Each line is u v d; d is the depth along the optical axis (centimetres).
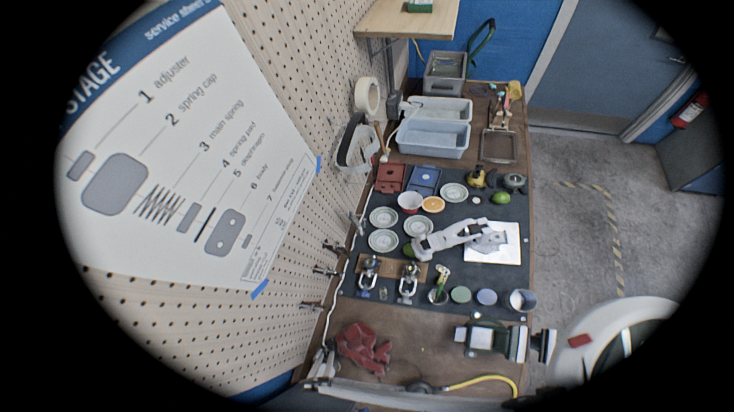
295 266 53.4
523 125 123.3
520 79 184.5
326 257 70.9
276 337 49.0
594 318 23.3
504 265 87.1
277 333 49.3
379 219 98.4
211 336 31.0
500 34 154.8
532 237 92.4
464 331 69.9
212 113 26.8
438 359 72.2
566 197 195.1
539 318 149.1
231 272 34.0
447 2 65.6
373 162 89.2
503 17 143.9
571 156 216.5
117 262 19.0
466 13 146.0
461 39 163.3
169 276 24.4
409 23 58.7
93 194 16.8
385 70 95.0
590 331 22.3
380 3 66.9
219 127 28.2
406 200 98.6
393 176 109.7
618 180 200.7
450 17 59.9
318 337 75.8
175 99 22.3
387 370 71.1
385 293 83.8
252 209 36.7
